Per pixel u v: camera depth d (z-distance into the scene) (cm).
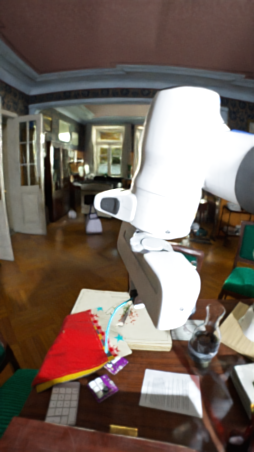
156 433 38.9
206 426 40.2
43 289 214.0
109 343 63.7
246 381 45.9
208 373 53.9
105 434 32.1
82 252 312.4
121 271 262.9
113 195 24.7
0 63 237.1
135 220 23.4
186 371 55.4
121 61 244.0
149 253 24.0
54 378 50.4
